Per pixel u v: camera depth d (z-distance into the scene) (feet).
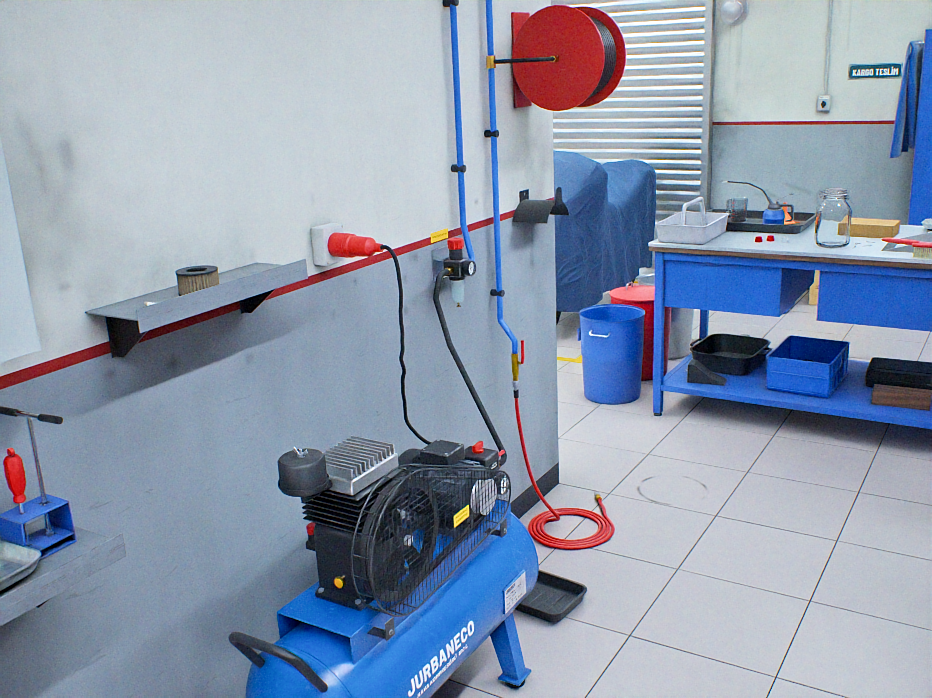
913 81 19.102
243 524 7.786
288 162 7.744
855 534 11.472
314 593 7.430
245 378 7.607
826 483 12.834
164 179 6.674
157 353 6.802
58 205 5.978
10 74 5.603
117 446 6.593
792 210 14.971
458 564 7.727
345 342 8.675
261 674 6.980
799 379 14.490
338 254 8.063
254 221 7.488
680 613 10.032
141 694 7.049
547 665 9.281
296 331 8.073
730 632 9.668
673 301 14.834
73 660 6.484
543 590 10.552
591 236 19.314
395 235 9.155
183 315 6.286
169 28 6.558
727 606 10.118
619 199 21.315
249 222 7.441
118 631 6.792
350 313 8.689
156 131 6.565
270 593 8.180
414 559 7.377
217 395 7.362
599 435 14.805
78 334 6.215
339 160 8.299
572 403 16.217
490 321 10.980
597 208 19.127
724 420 15.166
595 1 23.633
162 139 6.618
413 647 7.359
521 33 10.415
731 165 23.100
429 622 7.588
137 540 6.844
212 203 7.086
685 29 22.661
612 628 9.829
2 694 6.041
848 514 11.979
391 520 7.053
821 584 10.446
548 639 9.693
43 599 5.306
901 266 12.877
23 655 6.140
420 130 9.311
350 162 8.433
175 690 7.343
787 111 22.082
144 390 6.740
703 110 22.806
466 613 7.949
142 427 6.763
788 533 11.571
